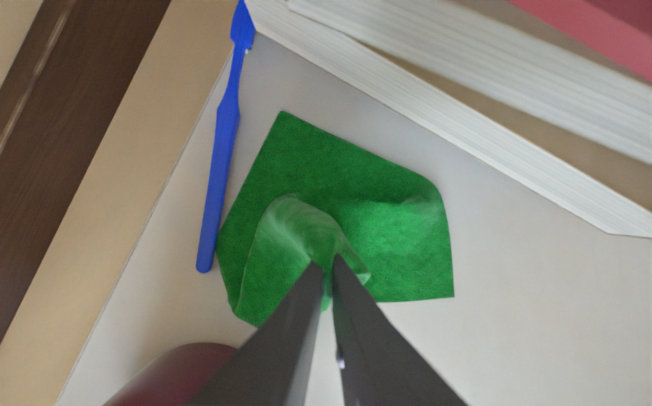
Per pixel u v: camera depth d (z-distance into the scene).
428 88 0.091
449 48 0.075
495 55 0.071
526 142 0.090
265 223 0.141
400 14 0.070
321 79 0.165
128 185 0.279
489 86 0.083
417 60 0.085
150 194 0.322
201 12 0.261
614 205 0.096
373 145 0.166
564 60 0.064
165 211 0.166
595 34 0.058
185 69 0.277
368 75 0.103
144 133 0.266
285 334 0.057
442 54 0.078
